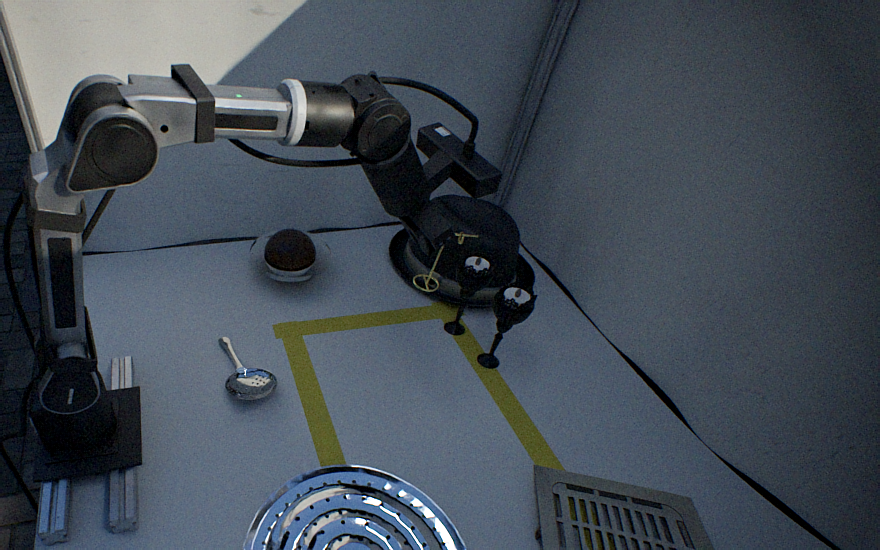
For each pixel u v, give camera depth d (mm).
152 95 432
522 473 715
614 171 854
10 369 1954
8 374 1936
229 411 778
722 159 691
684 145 735
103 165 433
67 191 458
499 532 656
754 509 689
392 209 624
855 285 611
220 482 697
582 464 726
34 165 455
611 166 858
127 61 824
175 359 850
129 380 778
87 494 682
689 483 709
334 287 987
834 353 623
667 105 759
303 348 872
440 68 935
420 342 888
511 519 668
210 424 761
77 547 634
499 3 873
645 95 787
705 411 751
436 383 824
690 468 725
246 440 743
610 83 836
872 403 616
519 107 1021
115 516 630
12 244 2505
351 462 721
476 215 973
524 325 922
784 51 648
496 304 768
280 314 931
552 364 857
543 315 941
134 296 958
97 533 646
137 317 919
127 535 645
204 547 636
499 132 1047
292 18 832
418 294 976
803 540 668
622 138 831
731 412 716
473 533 654
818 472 665
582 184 923
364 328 909
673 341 791
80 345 572
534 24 913
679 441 756
